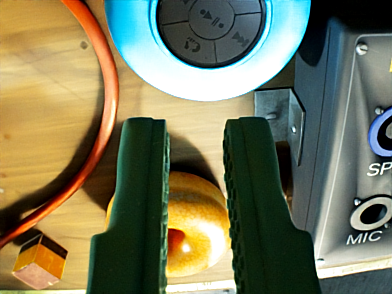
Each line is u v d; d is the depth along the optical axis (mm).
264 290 63
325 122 164
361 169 174
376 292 2025
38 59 202
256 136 87
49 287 349
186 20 136
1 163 249
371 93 147
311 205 202
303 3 136
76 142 239
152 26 136
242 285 68
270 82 216
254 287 63
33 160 248
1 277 339
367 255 220
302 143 208
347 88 146
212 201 235
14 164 250
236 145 86
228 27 138
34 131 233
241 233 72
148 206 75
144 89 217
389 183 181
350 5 153
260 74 153
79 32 193
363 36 132
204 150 247
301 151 211
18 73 207
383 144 168
